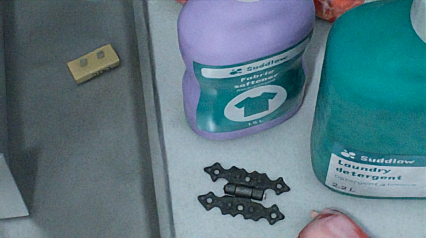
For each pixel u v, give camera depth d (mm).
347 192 974
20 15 1076
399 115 818
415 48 783
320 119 904
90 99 1034
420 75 787
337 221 935
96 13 1075
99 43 1060
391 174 924
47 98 1035
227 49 854
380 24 805
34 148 1012
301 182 995
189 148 1011
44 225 979
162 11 1077
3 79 1020
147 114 1000
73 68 1032
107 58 1037
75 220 980
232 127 984
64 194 992
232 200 985
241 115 965
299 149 1009
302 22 863
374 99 806
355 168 921
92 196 990
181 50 887
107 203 987
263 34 851
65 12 1077
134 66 1039
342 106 833
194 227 977
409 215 979
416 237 970
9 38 1065
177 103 1032
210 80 899
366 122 838
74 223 979
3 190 927
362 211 981
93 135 1017
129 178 998
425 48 778
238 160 1005
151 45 1060
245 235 973
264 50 866
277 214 979
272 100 959
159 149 984
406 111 812
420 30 766
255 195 980
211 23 839
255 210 980
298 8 854
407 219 977
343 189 970
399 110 811
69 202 988
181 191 993
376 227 975
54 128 1021
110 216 982
